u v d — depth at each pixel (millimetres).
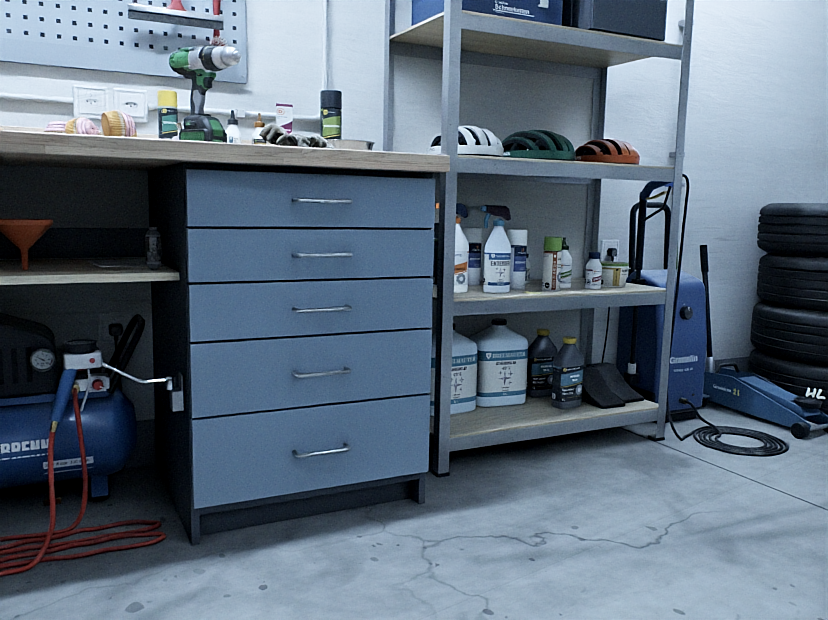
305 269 1696
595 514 1904
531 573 1589
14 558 1598
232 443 1674
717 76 3001
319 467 1779
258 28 2162
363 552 1669
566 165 2198
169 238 1775
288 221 1663
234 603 1446
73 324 2045
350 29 2287
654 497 2025
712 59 2977
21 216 1953
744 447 2441
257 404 1688
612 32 2256
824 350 2776
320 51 2254
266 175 1627
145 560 1611
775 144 3207
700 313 2743
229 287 1623
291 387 1719
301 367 1724
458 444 2158
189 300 1589
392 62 2353
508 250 2245
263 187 1628
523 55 2514
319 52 2253
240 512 1772
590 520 1866
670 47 2317
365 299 1774
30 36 1892
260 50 2173
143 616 1395
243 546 1686
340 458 1801
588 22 2206
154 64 2033
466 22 1988
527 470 2212
